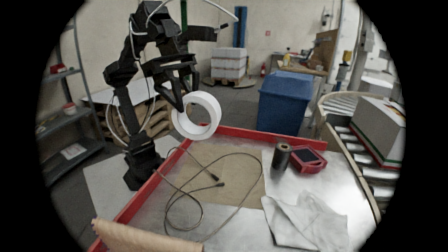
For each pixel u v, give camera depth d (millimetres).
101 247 298
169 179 532
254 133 749
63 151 1482
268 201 454
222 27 272
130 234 244
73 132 1654
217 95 3802
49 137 1380
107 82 510
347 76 5294
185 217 414
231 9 5457
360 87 2552
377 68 4826
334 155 666
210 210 436
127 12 2042
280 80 1521
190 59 382
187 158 628
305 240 351
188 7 3571
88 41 1621
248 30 5422
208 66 5519
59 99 1441
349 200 457
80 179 1371
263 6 5145
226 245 353
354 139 796
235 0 5283
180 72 378
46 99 1294
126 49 384
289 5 4911
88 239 902
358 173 560
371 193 471
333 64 5271
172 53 311
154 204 444
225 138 770
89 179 637
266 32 5506
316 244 337
